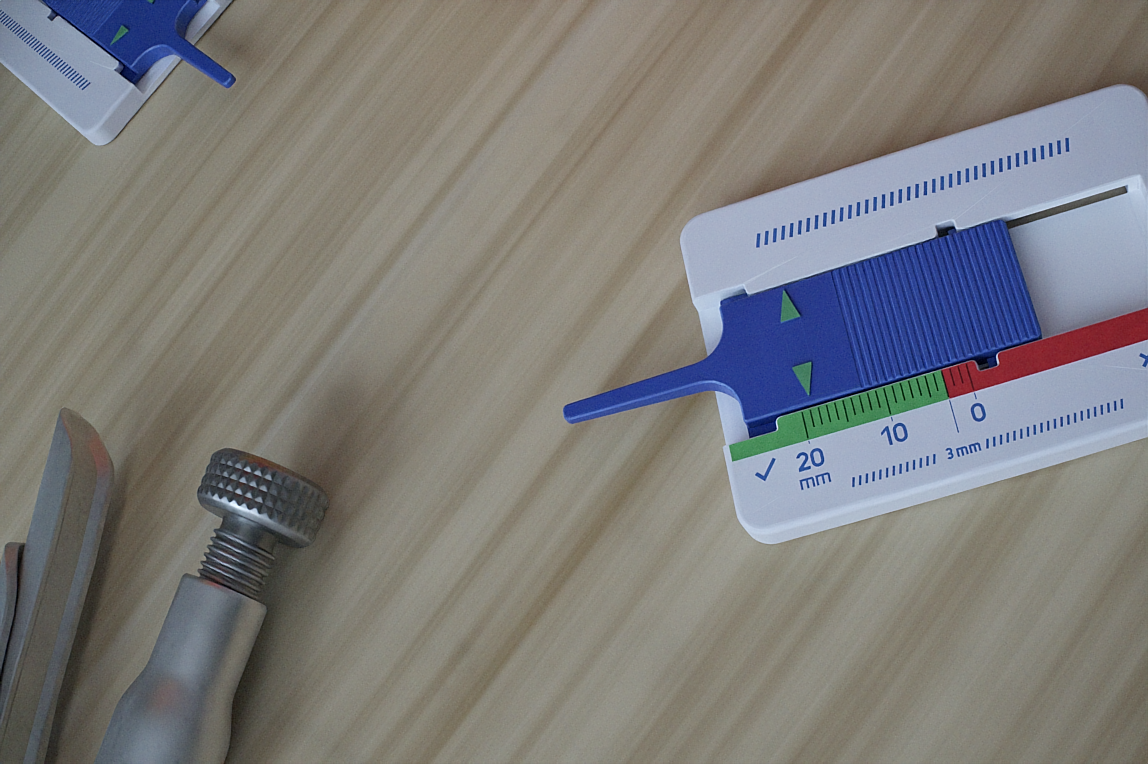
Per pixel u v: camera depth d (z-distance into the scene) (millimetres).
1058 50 178
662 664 167
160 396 211
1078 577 153
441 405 192
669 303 185
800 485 164
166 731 170
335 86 221
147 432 209
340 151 216
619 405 176
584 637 172
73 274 228
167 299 218
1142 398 152
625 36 204
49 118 246
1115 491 155
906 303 167
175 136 231
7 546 191
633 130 197
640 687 167
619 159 196
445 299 198
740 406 170
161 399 211
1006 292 163
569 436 183
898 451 161
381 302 202
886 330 167
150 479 206
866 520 165
